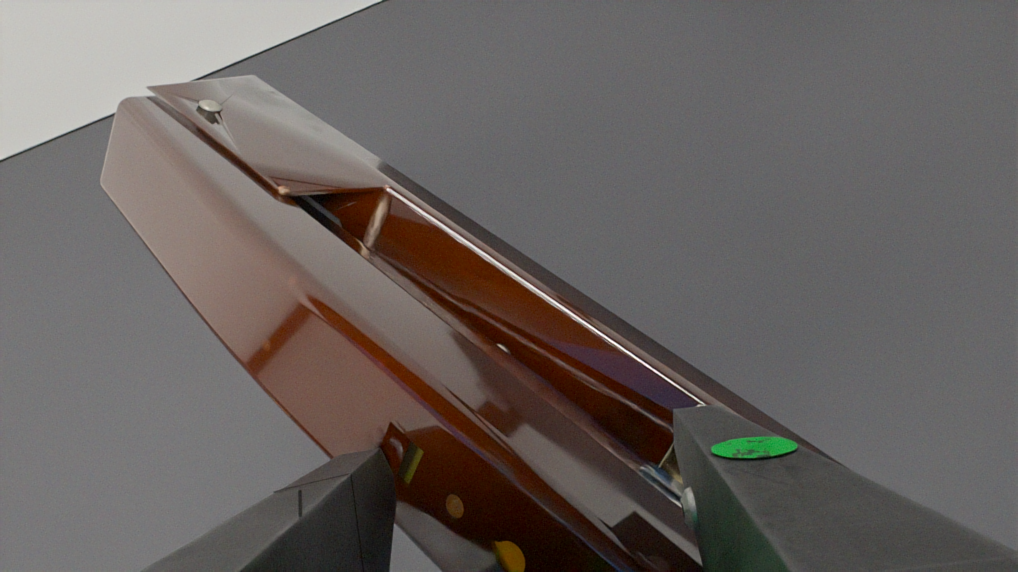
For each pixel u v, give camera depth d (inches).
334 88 17.71
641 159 15.82
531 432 4.63
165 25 16.92
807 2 17.79
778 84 16.56
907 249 14.16
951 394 12.67
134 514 12.84
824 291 13.86
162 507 12.86
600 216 15.16
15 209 16.62
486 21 18.45
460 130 16.69
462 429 4.47
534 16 18.39
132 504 12.93
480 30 18.30
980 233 14.20
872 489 2.58
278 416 13.53
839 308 13.66
